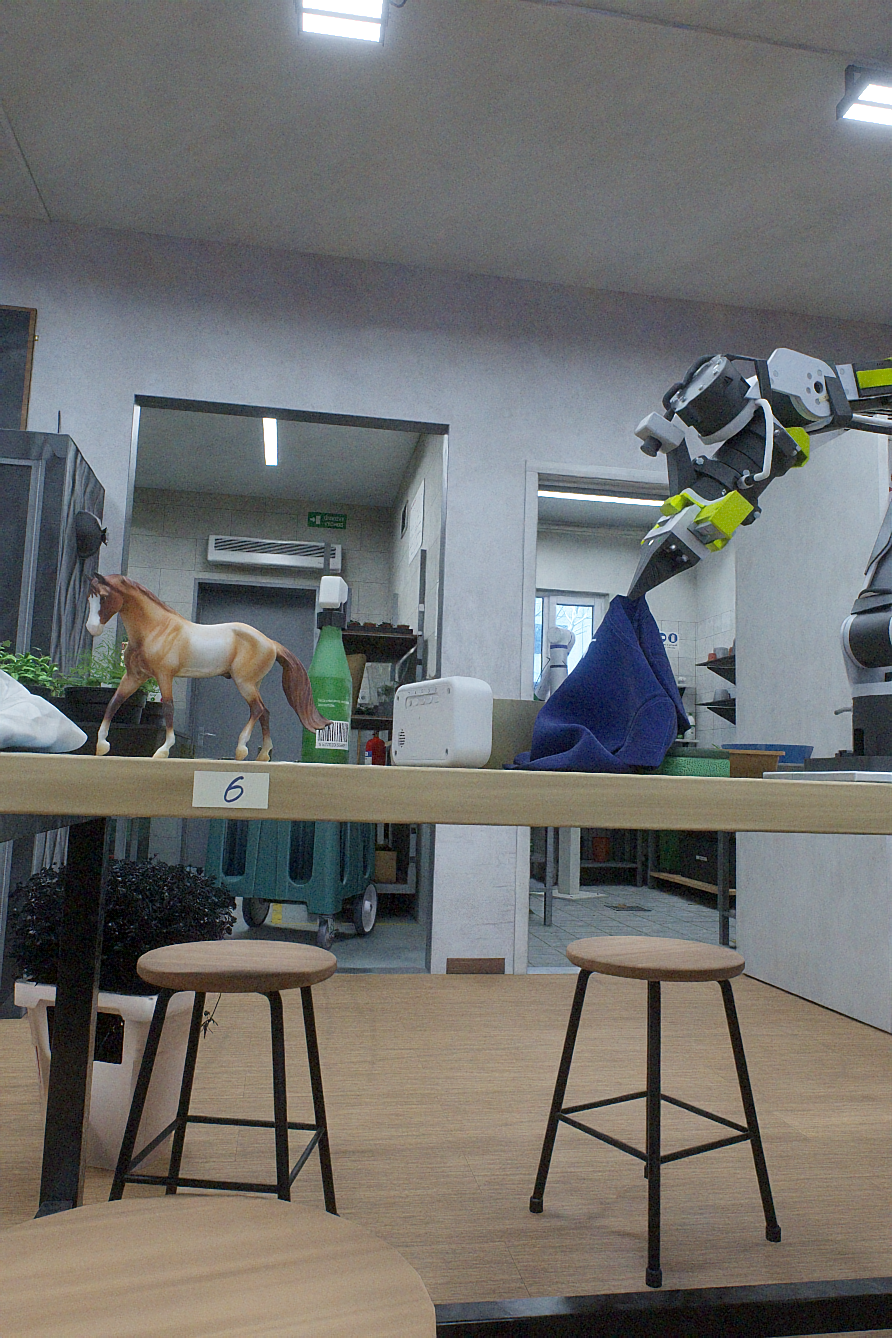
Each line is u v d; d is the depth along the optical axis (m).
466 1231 1.588
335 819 0.658
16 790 0.624
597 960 1.591
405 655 6.089
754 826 0.710
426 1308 0.527
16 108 3.089
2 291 3.659
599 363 4.058
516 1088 2.332
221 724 7.422
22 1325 0.498
